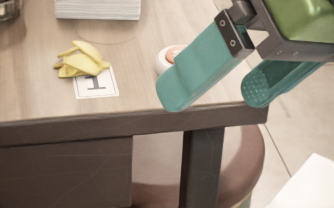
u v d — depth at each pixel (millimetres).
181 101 496
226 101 774
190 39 879
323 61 504
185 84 488
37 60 827
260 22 462
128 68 820
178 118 768
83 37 873
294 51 465
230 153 1144
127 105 760
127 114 753
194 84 482
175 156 1131
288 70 548
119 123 756
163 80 506
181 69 490
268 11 453
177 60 492
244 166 1129
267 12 452
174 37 882
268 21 451
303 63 536
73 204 812
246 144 1170
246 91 576
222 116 778
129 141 779
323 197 843
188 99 494
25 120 735
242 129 1200
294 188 854
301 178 870
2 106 750
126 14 906
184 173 882
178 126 774
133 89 785
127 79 801
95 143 772
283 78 549
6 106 750
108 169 795
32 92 773
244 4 460
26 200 796
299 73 540
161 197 1063
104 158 785
